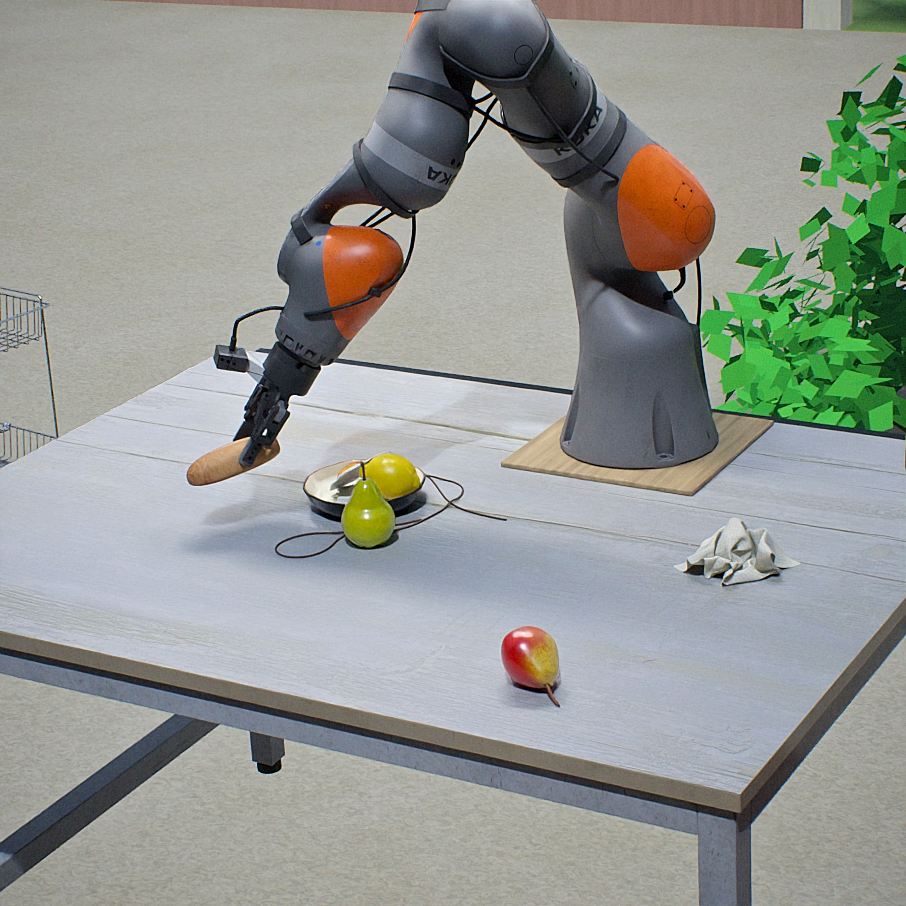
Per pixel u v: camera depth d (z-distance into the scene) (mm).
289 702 2764
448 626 2914
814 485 3290
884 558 3039
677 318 3367
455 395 3733
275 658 2854
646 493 3295
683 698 2695
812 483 3297
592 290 3359
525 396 3710
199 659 2864
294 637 2908
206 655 2873
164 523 3287
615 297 3352
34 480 3476
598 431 3376
